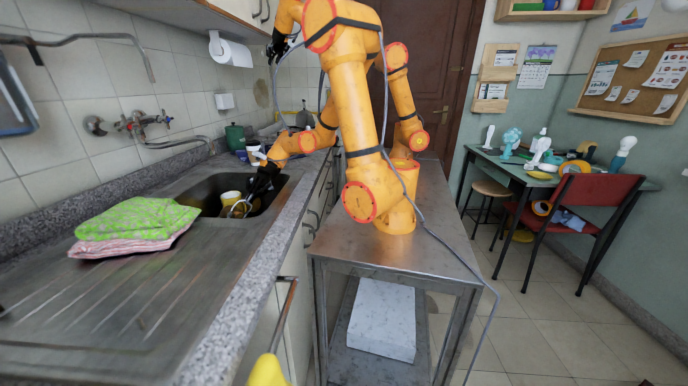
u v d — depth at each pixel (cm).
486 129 207.5
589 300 148.4
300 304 84.3
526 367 113.4
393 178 64.2
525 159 167.9
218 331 36.1
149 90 85.2
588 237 164.5
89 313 39.3
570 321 135.3
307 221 91.9
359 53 53.4
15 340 35.2
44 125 57.0
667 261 122.6
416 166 69.2
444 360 70.1
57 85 59.2
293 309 74.6
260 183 84.6
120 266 49.2
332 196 186.2
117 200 72.8
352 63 53.9
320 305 74.0
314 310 75.8
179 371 30.9
